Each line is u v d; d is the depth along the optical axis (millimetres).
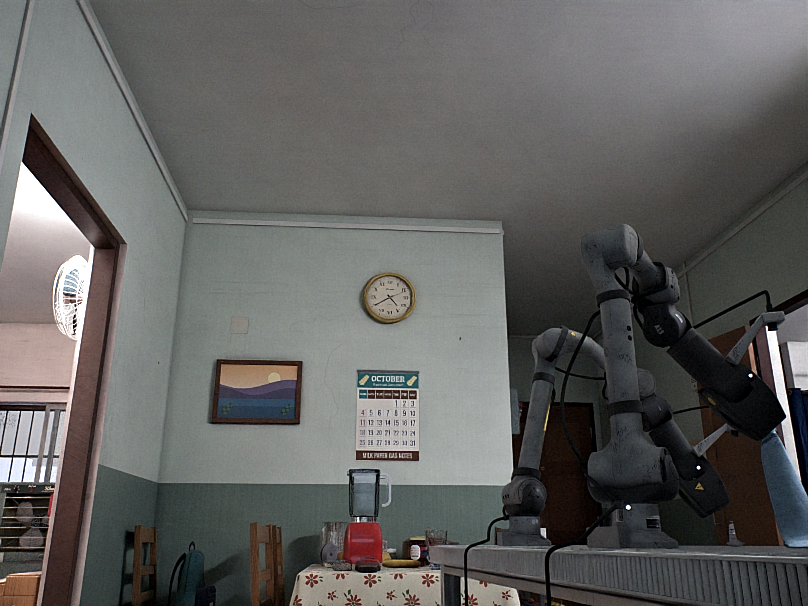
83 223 2779
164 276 3698
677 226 4373
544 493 1509
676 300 1295
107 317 2935
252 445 3780
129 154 3070
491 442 3882
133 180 3135
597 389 6563
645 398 1678
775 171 3725
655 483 992
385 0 2555
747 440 3957
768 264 3932
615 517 1013
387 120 3280
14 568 5154
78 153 2502
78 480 2724
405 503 3748
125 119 3004
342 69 2927
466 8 2592
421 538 3238
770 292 3907
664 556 729
